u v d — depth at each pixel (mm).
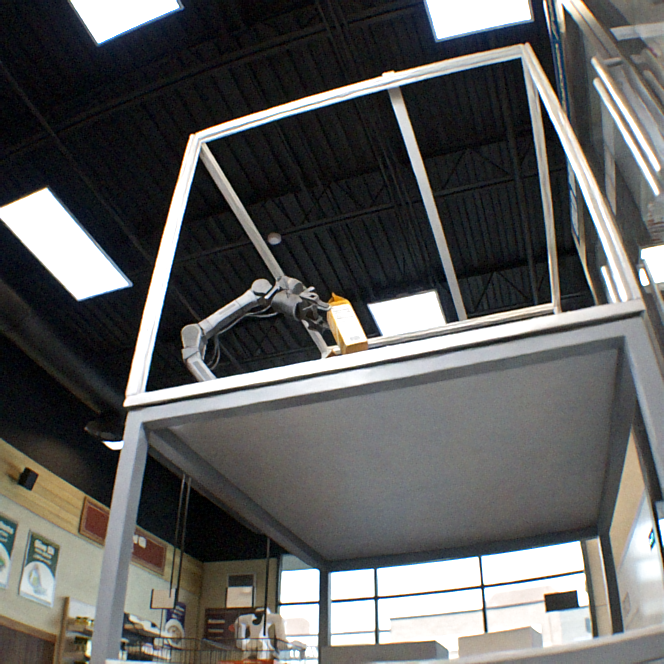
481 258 5894
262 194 5214
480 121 4582
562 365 1236
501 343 1162
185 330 1884
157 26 3915
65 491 7072
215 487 1649
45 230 4570
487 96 4433
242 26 3872
